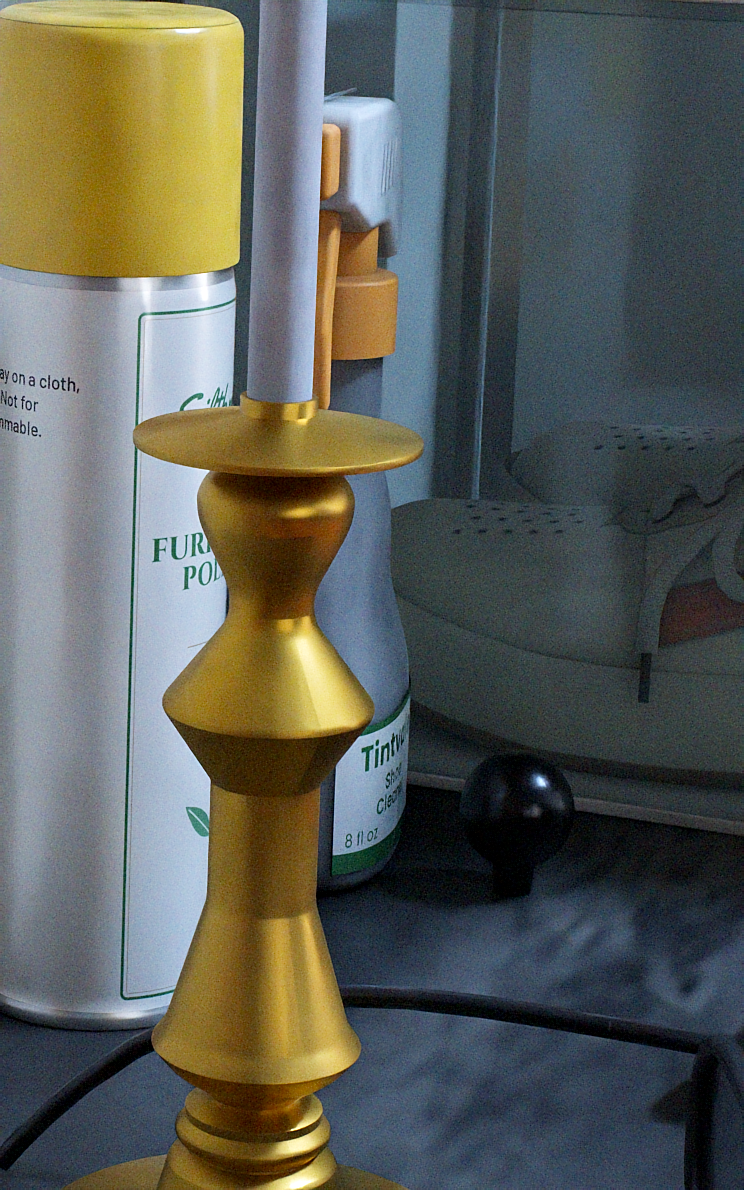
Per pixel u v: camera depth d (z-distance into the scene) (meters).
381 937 0.795
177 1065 0.584
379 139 0.801
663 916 0.813
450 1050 0.728
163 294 0.701
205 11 0.712
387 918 0.808
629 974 0.775
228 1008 0.581
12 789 0.731
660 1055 0.728
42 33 0.692
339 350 0.809
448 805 0.894
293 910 0.582
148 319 0.701
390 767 0.828
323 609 0.812
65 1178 0.660
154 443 0.562
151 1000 0.736
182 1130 0.595
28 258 0.703
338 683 0.572
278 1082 0.578
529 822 0.810
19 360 0.710
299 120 0.554
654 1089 0.710
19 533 0.718
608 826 0.879
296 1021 0.581
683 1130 0.689
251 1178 0.588
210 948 0.584
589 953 0.788
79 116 0.691
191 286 0.705
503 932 0.800
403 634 0.849
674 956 0.787
